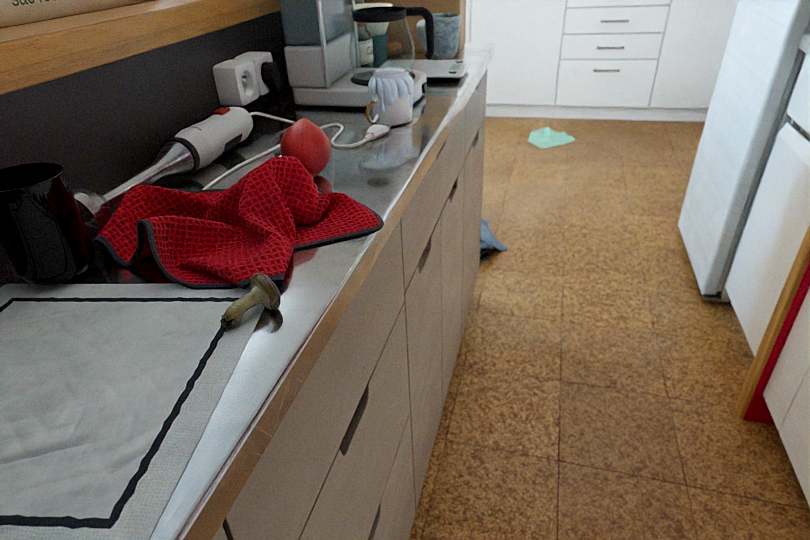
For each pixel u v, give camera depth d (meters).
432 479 1.384
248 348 0.462
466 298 1.704
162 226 0.564
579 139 3.461
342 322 0.605
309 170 0.749
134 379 0.435
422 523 1.285
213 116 0.847
